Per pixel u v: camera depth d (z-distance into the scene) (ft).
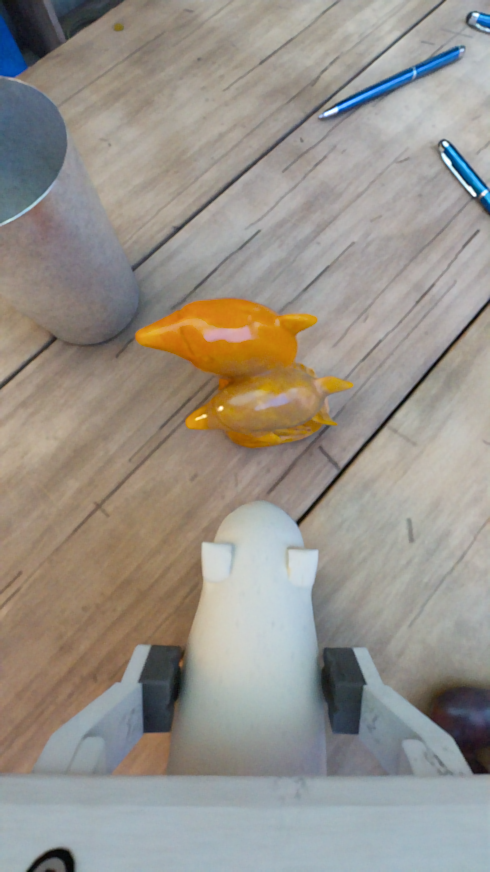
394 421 0.655
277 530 0.412
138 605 0.586
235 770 0.300
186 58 0.827
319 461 0.639
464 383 0.672
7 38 3.521
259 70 0.823
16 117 0.456
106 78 0.811
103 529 0.610
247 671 0.332
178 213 0.739
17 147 0.493
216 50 0.834
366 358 0.681
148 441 0.642
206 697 0.333
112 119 0.787
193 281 0.709
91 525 0.611
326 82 0.818
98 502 0.619
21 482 0.624
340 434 0.650
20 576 0.592
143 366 0.671
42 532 0.607
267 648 0.342
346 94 0.814
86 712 0.295
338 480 0.635
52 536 0.606
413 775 0.254
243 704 0.321
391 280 0.716
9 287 0.469
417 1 0.879
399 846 0.193
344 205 0.751
